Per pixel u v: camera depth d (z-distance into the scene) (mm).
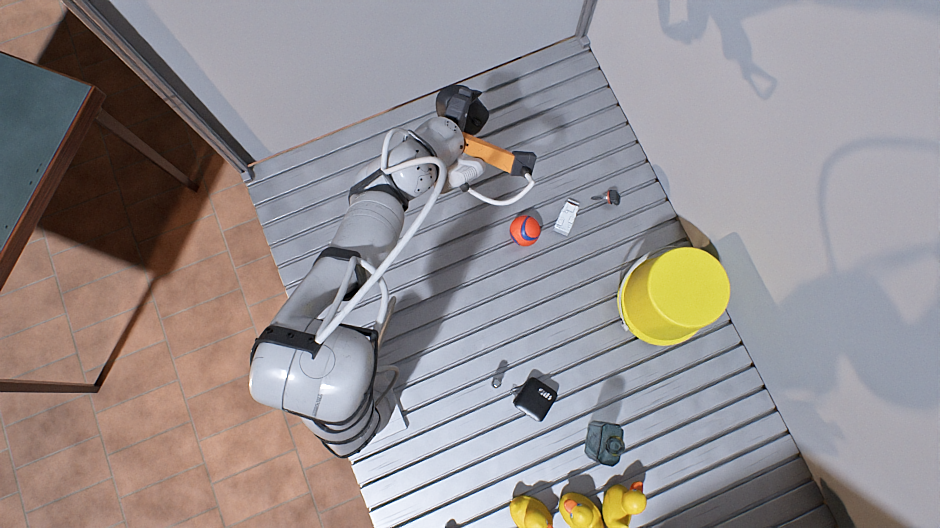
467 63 1409
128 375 2114
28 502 2034
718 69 1025
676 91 1182
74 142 1566
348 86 1297
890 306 864
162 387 2105
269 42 1070
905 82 698
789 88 881
